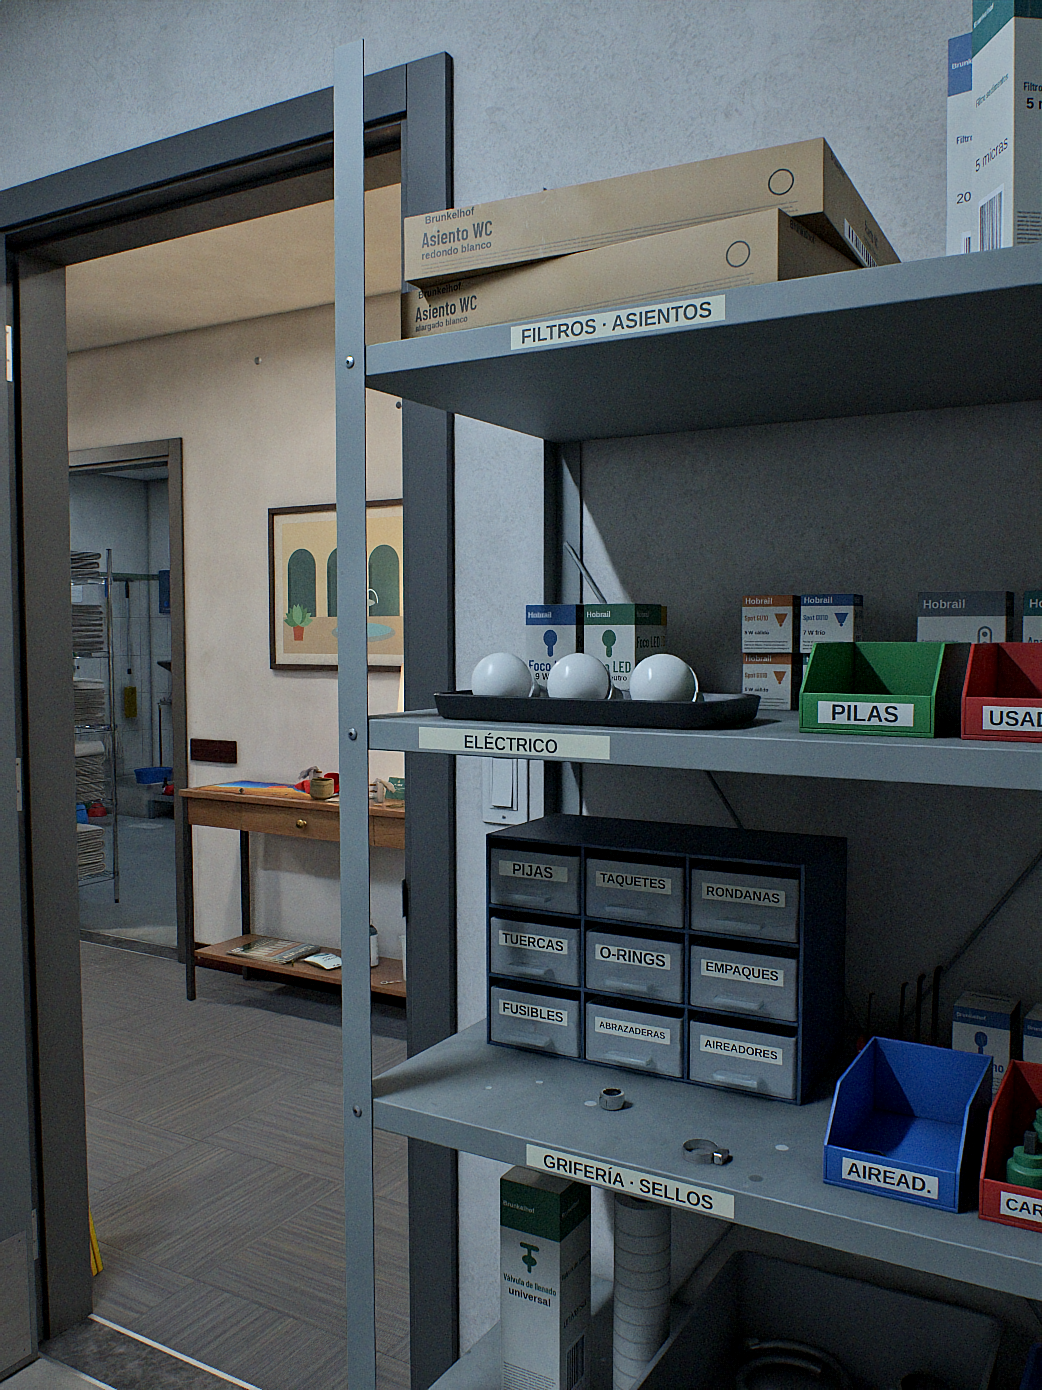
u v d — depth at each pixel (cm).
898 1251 89.2
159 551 921.7
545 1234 123.1
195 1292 240.2
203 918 476.2
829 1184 96.6
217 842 469.9
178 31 182.0
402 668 386.2
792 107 133.7
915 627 129.9
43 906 220.2
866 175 129.9
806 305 89.1
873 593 132.0
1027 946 125.5
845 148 130.9
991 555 125.4
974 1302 130.1
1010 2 89.5
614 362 105.2
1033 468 122.8
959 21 124.0
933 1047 108.0
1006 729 88.7
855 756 89.1
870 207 129.9
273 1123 324.6
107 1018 412.7
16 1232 211.8
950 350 100.2
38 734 218.3
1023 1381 114.4
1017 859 125.6
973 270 82.9
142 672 926.3
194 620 470.1
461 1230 165.9
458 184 157.2
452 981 163.3
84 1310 230.4
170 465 470.4
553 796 152.9
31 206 199.4
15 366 212.9
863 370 108.2
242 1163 299.8
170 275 391.3
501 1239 125.9
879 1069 110.6
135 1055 376.6
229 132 175.5
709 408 127.0
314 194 184.6
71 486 862.0
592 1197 154.6
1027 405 122.8
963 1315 125.1
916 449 128.8
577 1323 126.5
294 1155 304.6
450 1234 164.9
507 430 155.3
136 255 370.0
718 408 127.0
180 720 474.7
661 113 141.9
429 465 160.0
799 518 135.9
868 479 131.7
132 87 187.8
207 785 440.5
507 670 110.4
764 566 138.4
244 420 451.0
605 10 144.9
